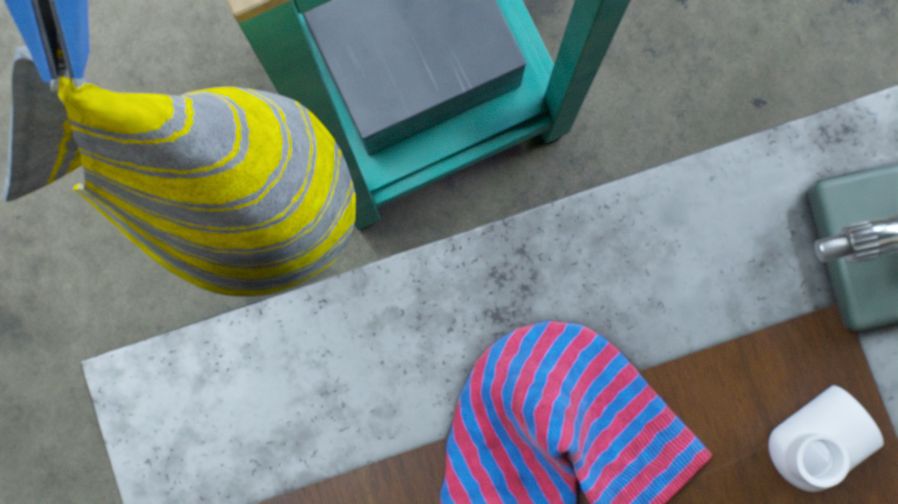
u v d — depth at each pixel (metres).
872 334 0.670
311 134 0.709
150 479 0.662
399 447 0.663
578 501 0.657
